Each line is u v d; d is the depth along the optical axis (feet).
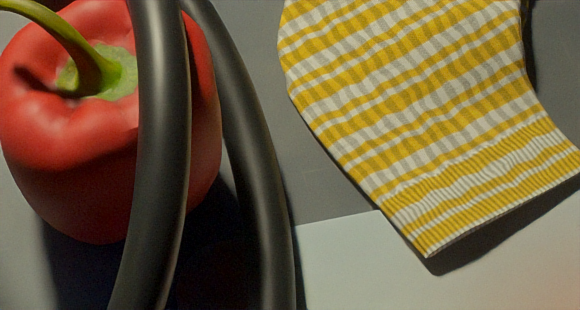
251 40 1.844
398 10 1.822
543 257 1.670
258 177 1.662
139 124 1.466
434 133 1.754
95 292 1.657
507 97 1.776
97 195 1.531
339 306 1.637
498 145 1.742
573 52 1.834
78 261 1.678
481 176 1.715
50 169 1.523
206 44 1.598
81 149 1.505
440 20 1.802
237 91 1.714
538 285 1.651
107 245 1.689
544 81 1.810
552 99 1.796
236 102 1.709
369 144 1.744
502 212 1.676
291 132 1.771
